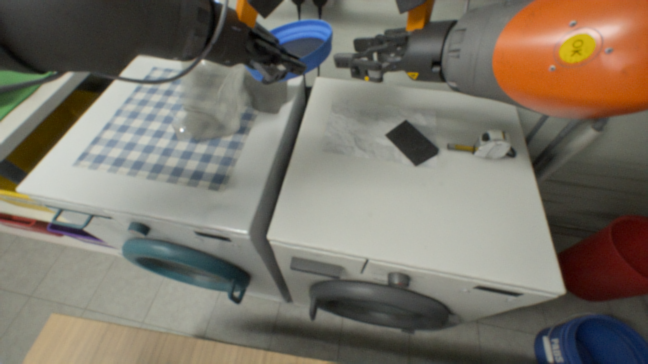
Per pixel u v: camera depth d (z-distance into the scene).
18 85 0.244
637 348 1.022
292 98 0.847
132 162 0.722
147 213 0.643
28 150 1.133
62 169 0.715
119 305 1.335
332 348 1.225
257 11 0.345
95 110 0.832
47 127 1.189
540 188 1.243
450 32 0.341
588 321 1.110
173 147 0.748
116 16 0.249
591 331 1.150
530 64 0.273
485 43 0.298
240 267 0.890
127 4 0.251
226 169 0.706
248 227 0.620
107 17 0.245
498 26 0.290
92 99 1.195
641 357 1.012
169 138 0.765
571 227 1.420
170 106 0.835
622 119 0.897
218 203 0.654
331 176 0.690
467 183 0.673
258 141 0.756
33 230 1.406
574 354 1.000
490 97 0.333
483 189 0.663
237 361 0.577
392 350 1.218
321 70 0.966
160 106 0.836
